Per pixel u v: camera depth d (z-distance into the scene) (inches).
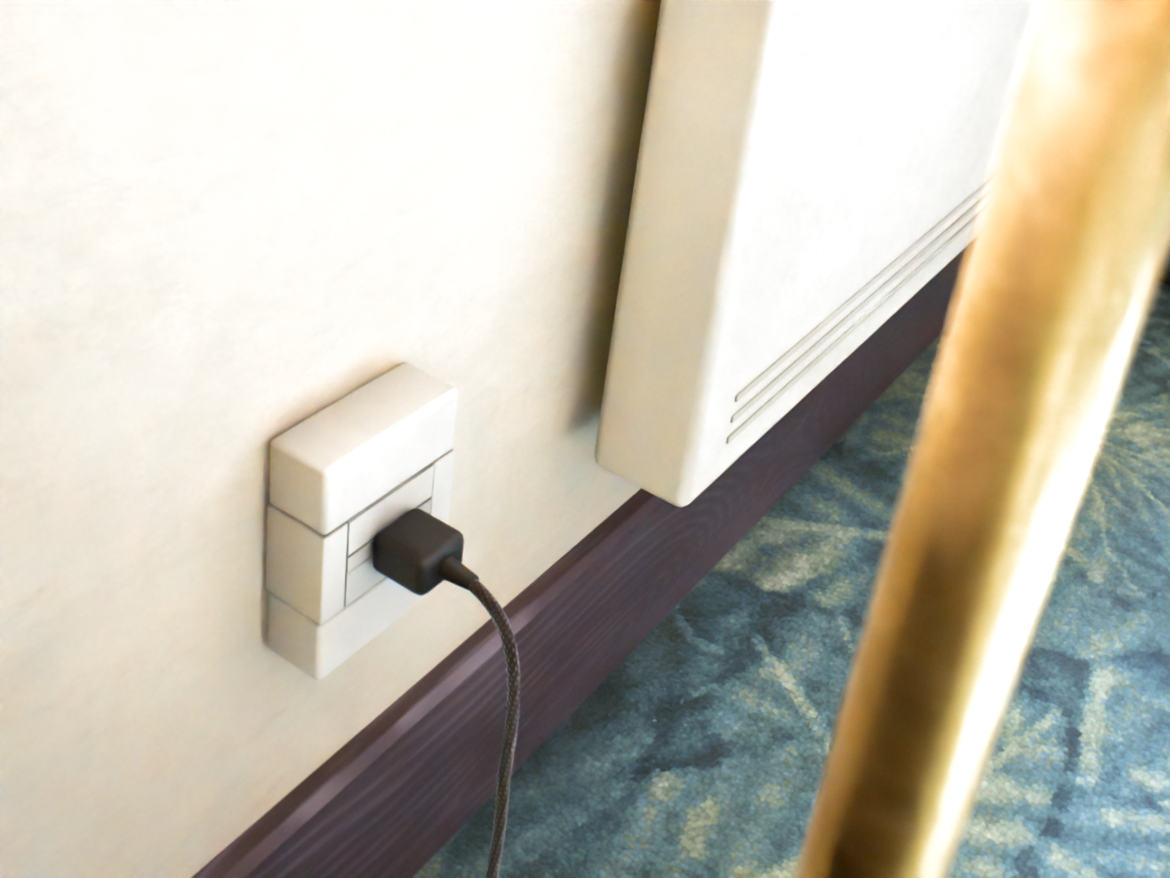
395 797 30.34
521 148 26.35
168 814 24.29
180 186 19.14
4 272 17.12
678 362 29.80
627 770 36.41
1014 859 35.95
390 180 23.19
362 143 22.20
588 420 33.37
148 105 18.13
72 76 16.94
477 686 31.92
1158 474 52.76
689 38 26.92
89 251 18.16
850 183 32.92
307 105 20.76
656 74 27.61
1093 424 6.44
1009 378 6.29
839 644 41.84
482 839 33.86
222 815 25.80
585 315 31.21
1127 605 45.67
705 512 41.33
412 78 22.70
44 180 17.14
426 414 24.17
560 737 37.00
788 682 40.12
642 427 30.97
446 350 26.66
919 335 56.30
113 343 19.12
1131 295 6.09
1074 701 41.36
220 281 20.52
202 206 19.64
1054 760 39.18
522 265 27.98
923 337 57.02
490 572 31.78
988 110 41.52
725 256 28.28
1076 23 5.63
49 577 19.69
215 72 18.93
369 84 21.82
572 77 27.01
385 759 29.28
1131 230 5.89
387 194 23.26
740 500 43.83
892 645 7.21
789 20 26.34
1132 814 37.92
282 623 24.28
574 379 31.91
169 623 22.39
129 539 20.85
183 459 21.24
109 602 20.97
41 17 16.26
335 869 29.13
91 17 16.86
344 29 20.86
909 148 36.00
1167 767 39.65
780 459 45.95
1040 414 6.32
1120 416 56.00
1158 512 50.58
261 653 24.97
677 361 29.81
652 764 36.72
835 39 28.73
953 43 35.98
